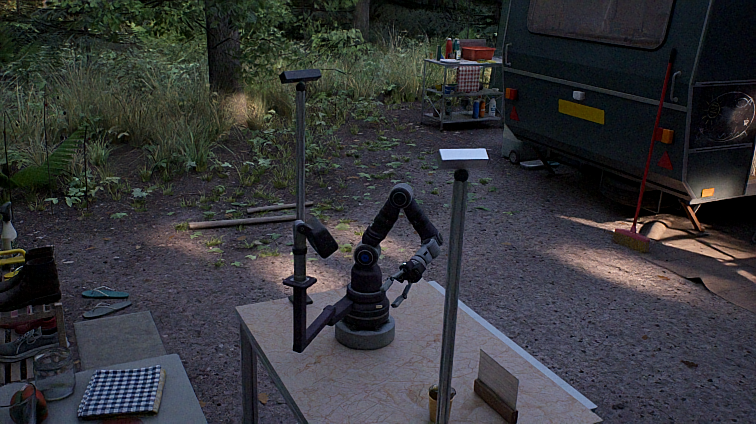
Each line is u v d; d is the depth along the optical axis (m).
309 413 1.642
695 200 4.891
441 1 16.254
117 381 1.664
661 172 4.940
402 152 7.349
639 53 4.890
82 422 1.544
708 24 4.401
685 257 4.822
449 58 8.419
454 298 1.384
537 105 6.005
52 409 1.585
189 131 6.521
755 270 4.650
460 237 1.340
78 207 5.330
